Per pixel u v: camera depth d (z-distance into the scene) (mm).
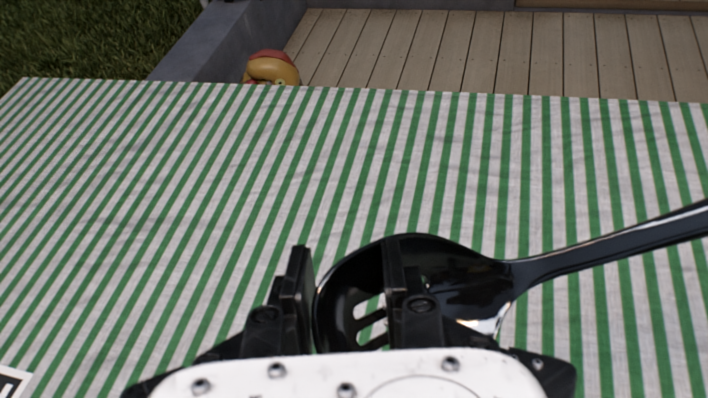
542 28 2248
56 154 692
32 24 2316
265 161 621
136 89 770
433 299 158
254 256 527
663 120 571
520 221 508
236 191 594
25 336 502
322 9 2642
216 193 596
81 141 703
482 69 2112
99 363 470
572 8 2320
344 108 666
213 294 503
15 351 492
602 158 547
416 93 666
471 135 599
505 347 425
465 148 586
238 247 538
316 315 182
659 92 1871
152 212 591
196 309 494
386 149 604
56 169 670
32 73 2095
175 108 722
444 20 2403
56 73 2078
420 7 2493
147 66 1929
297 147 629
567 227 495
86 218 600
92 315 507
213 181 611
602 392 390
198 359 149
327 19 2564
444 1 2434
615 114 588
